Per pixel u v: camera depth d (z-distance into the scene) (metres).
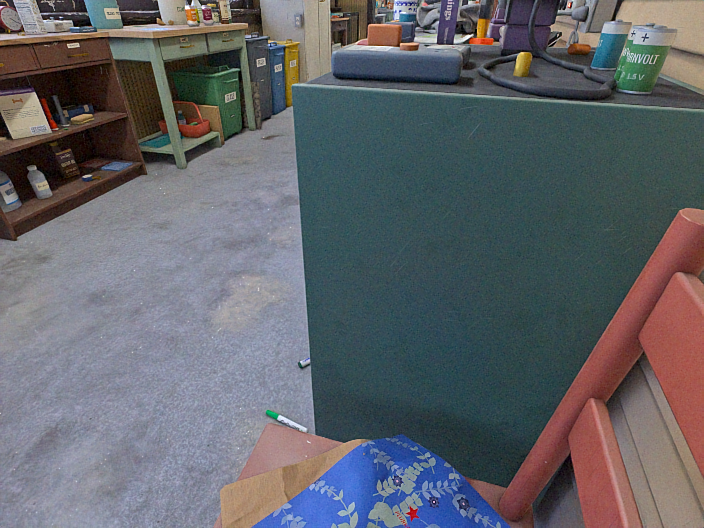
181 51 2.526
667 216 0.391
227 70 3.147
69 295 1.563
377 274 0.531
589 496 0.316
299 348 1.340
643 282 0.288
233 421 1.105
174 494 0.940
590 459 0.326
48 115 2.033
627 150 0.370
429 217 0.464
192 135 2.943
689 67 0.533
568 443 0.386
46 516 0.896
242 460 1.011
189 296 1.567
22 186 2.234
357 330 0.599
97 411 1.126
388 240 0.497
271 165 2.826
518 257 0.460
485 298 0.504
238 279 1.667
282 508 0.496
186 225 2.059
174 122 2.573
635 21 0.740
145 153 3.010
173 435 1.067
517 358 0.542
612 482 0.287
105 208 2.214
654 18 0.663
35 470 0.983
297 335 1.392
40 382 1.208
